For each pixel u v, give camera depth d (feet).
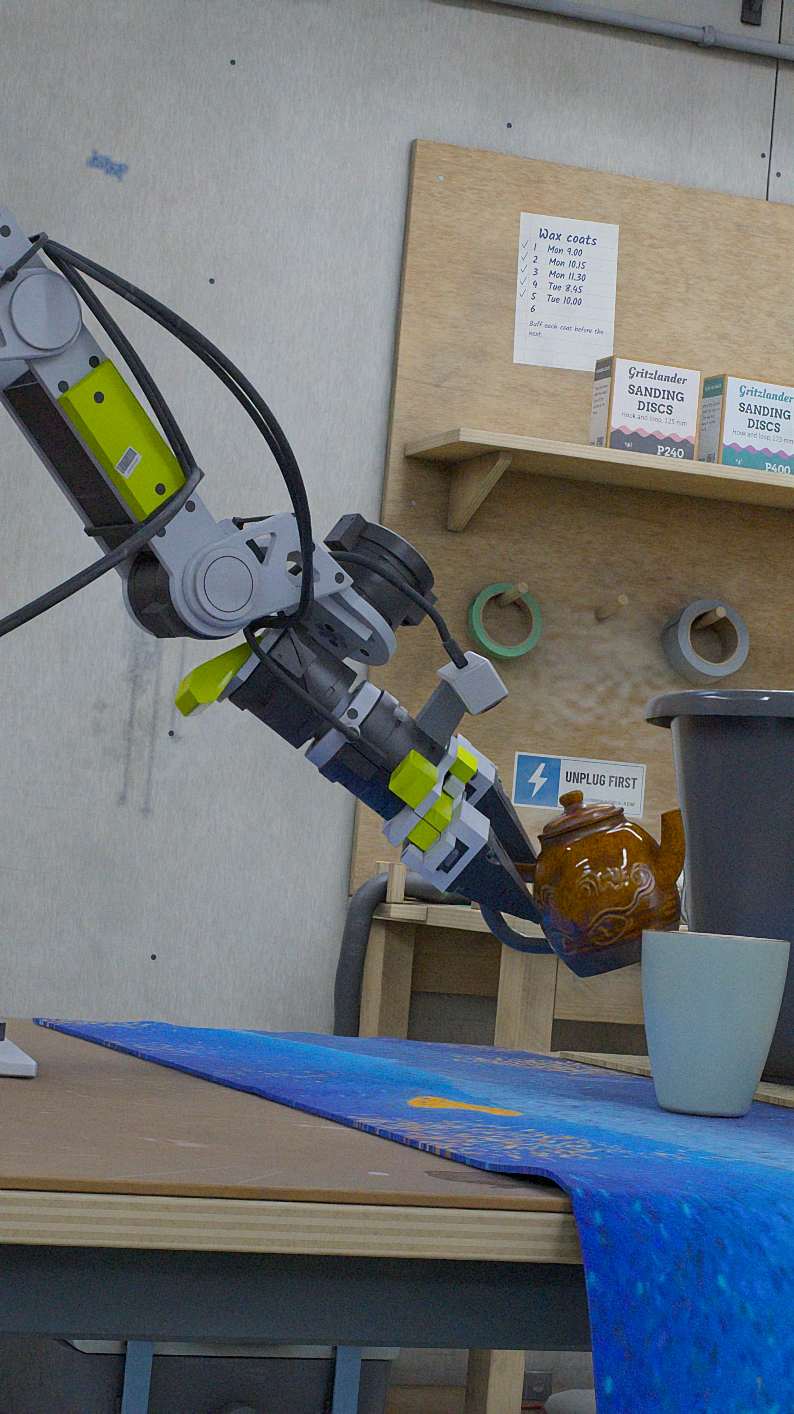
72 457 5.386
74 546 12.648
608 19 13.525
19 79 12.608
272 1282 3.641
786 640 13.787
